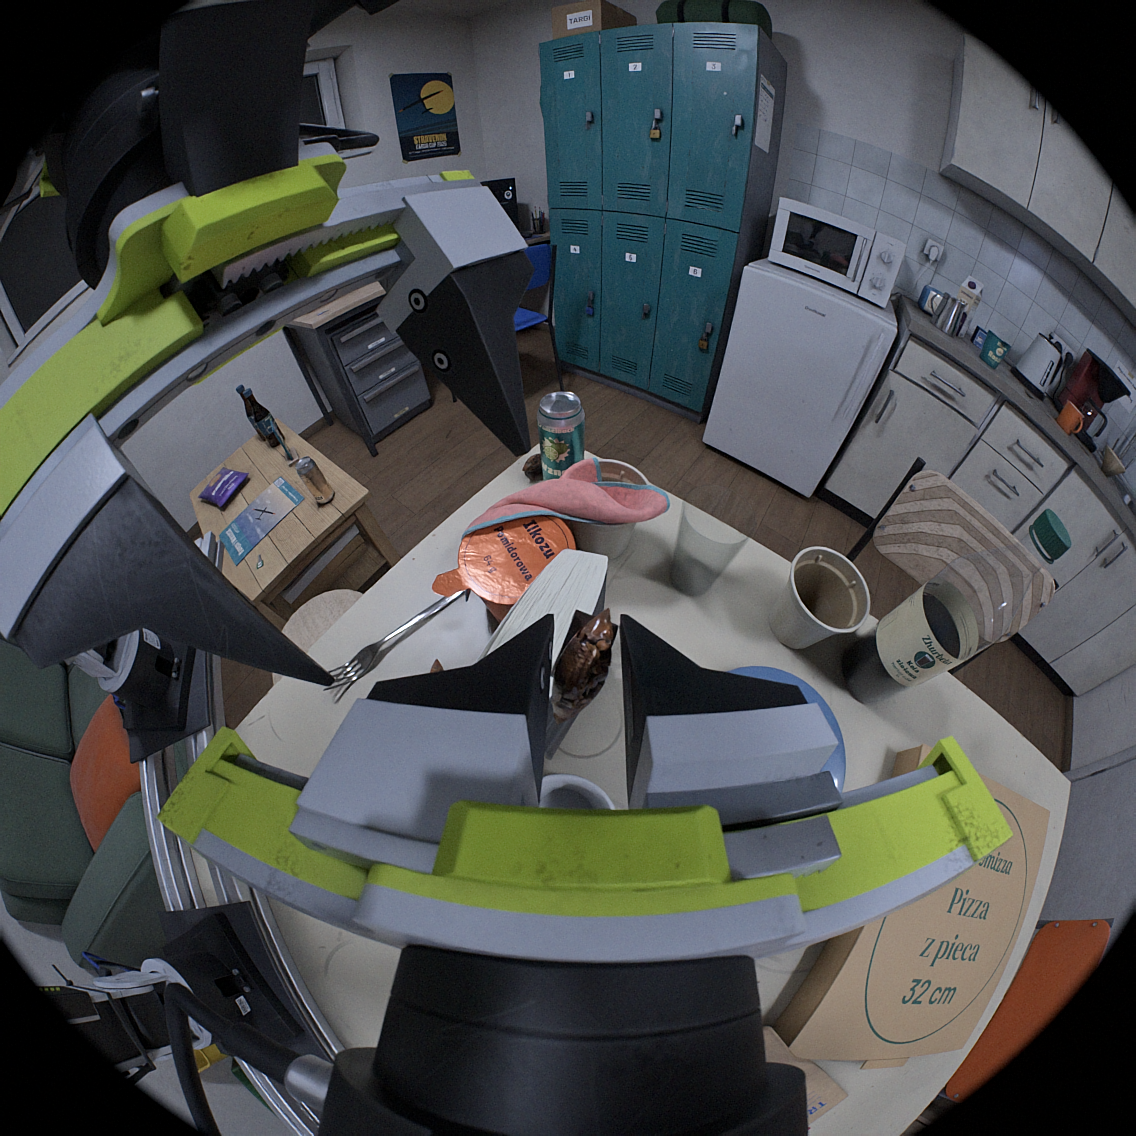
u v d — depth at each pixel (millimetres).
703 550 431
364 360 1398
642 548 436
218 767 59
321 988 167
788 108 591
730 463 1573
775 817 53
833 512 1404
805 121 602
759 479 1516
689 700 73
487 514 330
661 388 1704
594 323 1656
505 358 103
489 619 394
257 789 57
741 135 632
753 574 410
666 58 482
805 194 874
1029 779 197
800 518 1389
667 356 1550
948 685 304
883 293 767
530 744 73
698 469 1553
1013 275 449
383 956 201
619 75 609
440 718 68
